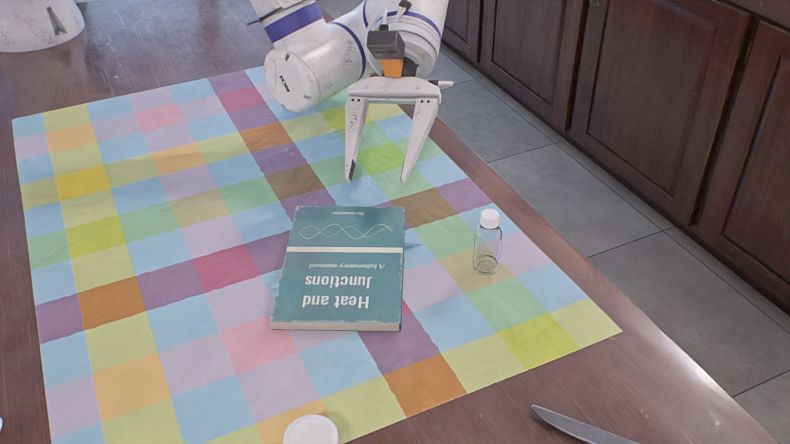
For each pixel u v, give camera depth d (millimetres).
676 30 2064
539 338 826
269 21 1062
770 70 1820
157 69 1384
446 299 879
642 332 831
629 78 2298
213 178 1091
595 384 774
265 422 743
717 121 2023
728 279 2193
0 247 974
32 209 1039
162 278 918
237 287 903
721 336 2014
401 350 816
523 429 731
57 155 1150
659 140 2252
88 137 1191
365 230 962
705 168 2118
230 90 1310
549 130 2887
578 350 812
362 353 814
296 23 1055
